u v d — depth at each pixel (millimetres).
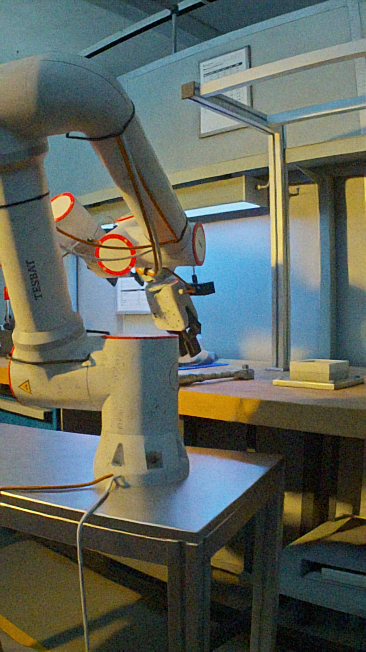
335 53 980
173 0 4532
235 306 1908
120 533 646
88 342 832
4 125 658
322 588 1140
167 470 788
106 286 2353
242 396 1034
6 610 1724
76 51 5555
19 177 706
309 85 1669
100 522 655
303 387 1146
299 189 1721
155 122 2137
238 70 1839
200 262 994
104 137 693
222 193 1694
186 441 1187
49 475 816
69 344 816
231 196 1669
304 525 1649
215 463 900
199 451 984
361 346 1603
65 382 816
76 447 1004
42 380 825
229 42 1874
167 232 906
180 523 628
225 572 2109
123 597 1887
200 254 993
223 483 788
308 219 1706
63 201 1156
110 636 1607
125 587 1970
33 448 985
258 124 1405
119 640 1584
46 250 764
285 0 4475
